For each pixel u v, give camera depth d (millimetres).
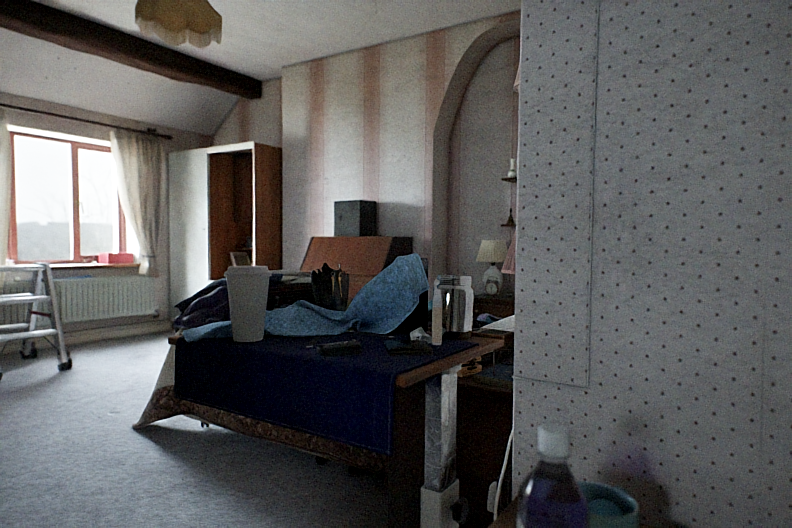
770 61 793
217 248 5355
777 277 795
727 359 832
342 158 4747
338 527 1792
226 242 5445
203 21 2798
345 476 2175
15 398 3229
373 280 1175
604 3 914
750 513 824
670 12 861
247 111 5712
